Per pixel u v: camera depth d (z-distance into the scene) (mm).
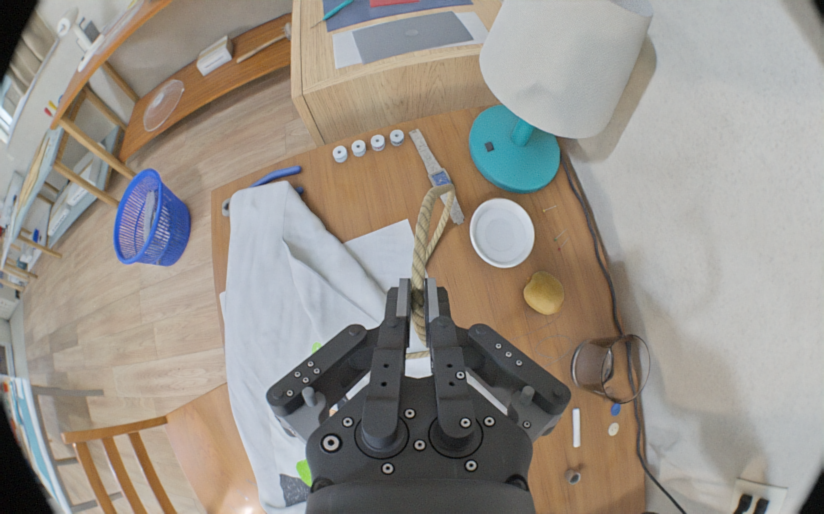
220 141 1295
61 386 749
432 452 85
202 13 994
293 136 1296
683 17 162
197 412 571
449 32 443
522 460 80
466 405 93
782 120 90
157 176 914
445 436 85
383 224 405
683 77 204
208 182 1233
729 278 203
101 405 833
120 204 881
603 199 435
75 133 581
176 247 1139
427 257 386
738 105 142
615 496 298
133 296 1058
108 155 893
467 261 395
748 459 119
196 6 927
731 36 113
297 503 295
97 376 886
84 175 933
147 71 1061
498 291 386
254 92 1380
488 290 386
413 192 418
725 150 180
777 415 95
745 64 112
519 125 377
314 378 109
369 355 136
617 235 420
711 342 234
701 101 192
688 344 279
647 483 341
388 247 397
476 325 141
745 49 103
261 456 311
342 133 530
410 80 455
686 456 252
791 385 85
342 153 419
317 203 411
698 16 141
